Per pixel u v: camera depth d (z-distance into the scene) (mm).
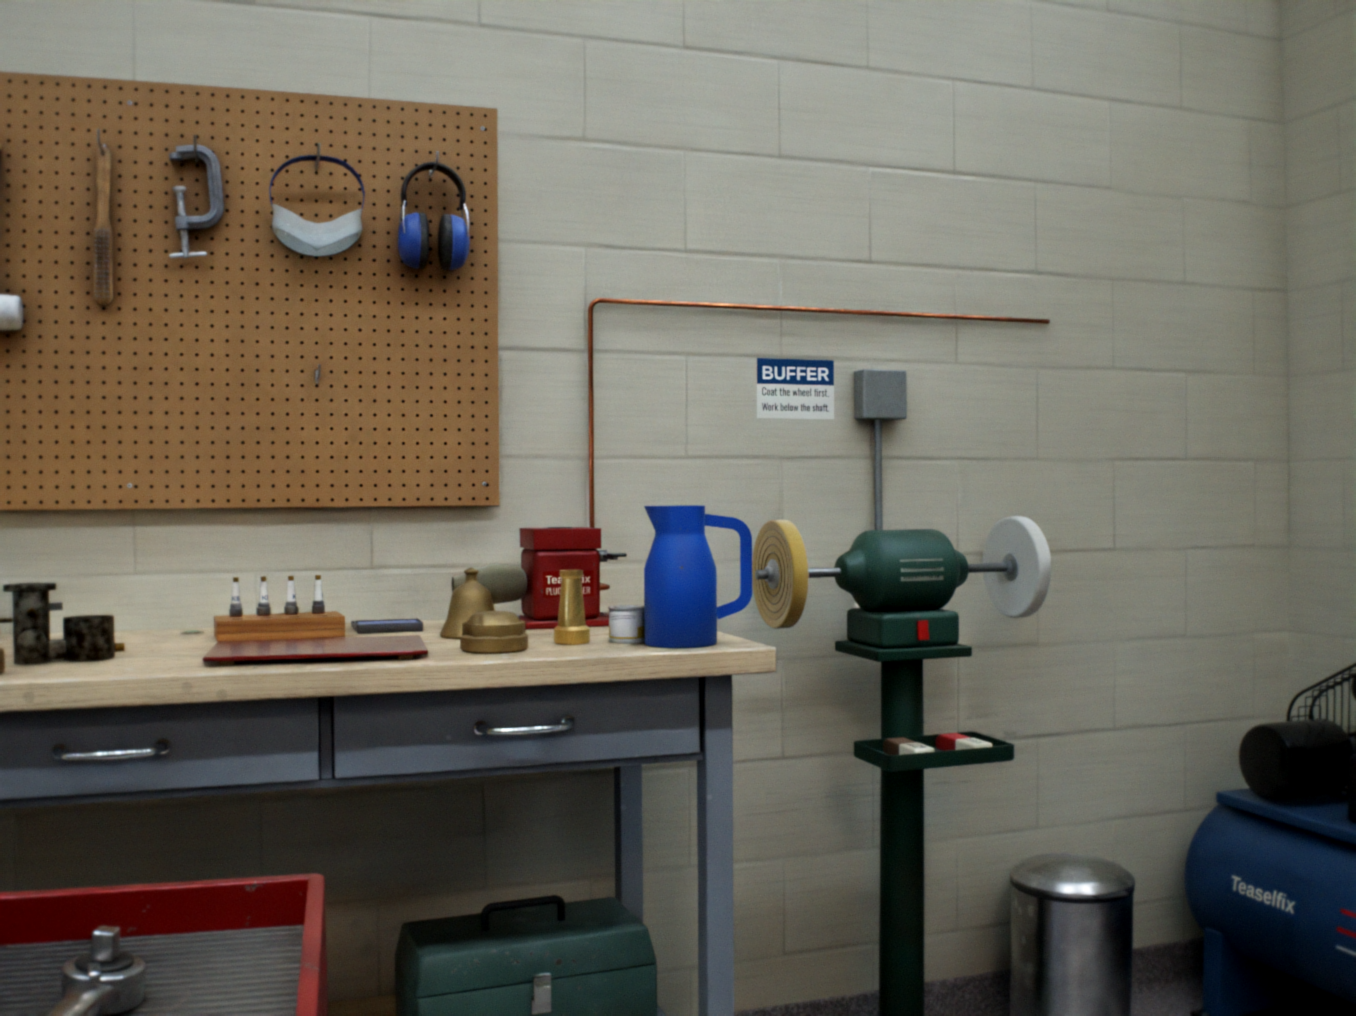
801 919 2566
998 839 2714
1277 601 2956
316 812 2258
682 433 2475
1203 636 2888
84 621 1724
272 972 574
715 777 1900
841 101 2581
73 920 614
